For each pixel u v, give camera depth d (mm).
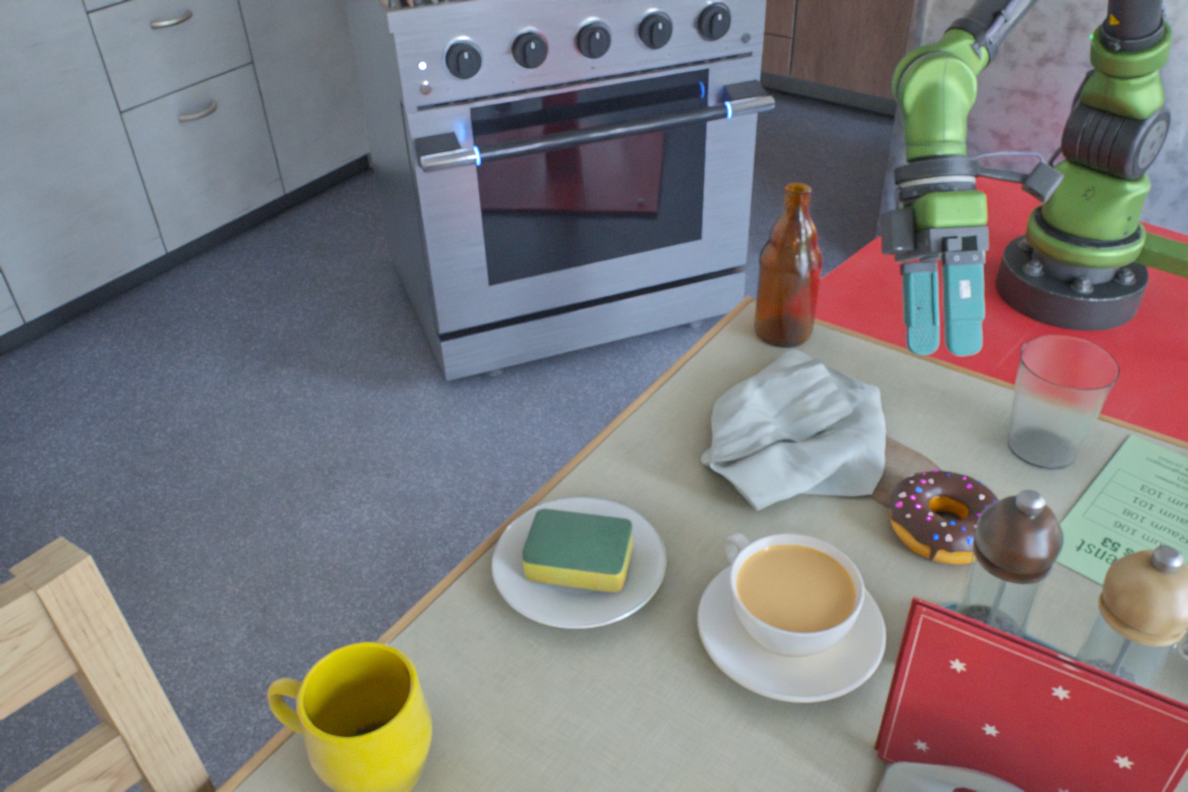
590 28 1876
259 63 2676
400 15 1750
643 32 1920
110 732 662
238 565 1871
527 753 727
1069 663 580
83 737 659
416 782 702
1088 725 591
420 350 2406
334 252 2786
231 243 2838
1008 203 1465
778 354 1108
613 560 814
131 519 1972
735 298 2422
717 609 813
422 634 813
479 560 876
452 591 849
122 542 1923
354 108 3002
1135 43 1024
